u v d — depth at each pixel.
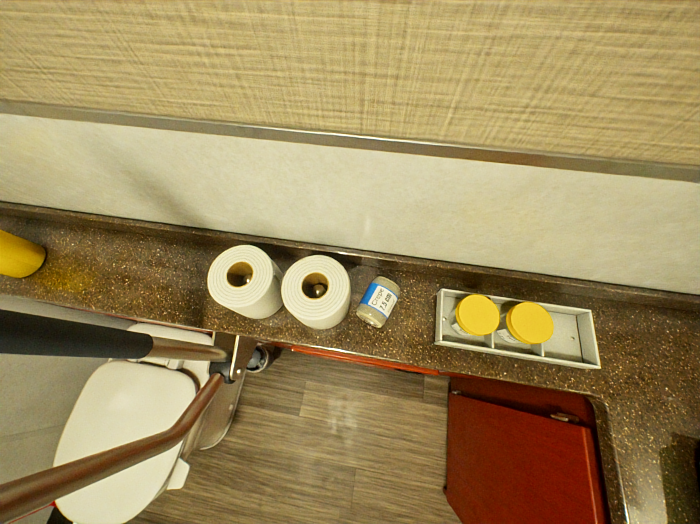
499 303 0.469
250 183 0.343
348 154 0.269
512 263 0.431
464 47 0.170
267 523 1.050
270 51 0.191
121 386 0.806
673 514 0.363
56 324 0.245
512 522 0.596
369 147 0.253
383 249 0.461
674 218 0.277
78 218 0.528
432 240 0.404
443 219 0.347
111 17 0.188
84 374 1.068
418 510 1.049
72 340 0.256
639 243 0.326
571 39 0.157
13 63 0.236
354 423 1.166
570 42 0.159
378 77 0.196
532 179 0.260
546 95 0.188
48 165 0.384
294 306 0.388
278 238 0.496
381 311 0.426
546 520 0.502
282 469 1.114
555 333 0.449
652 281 0.410
